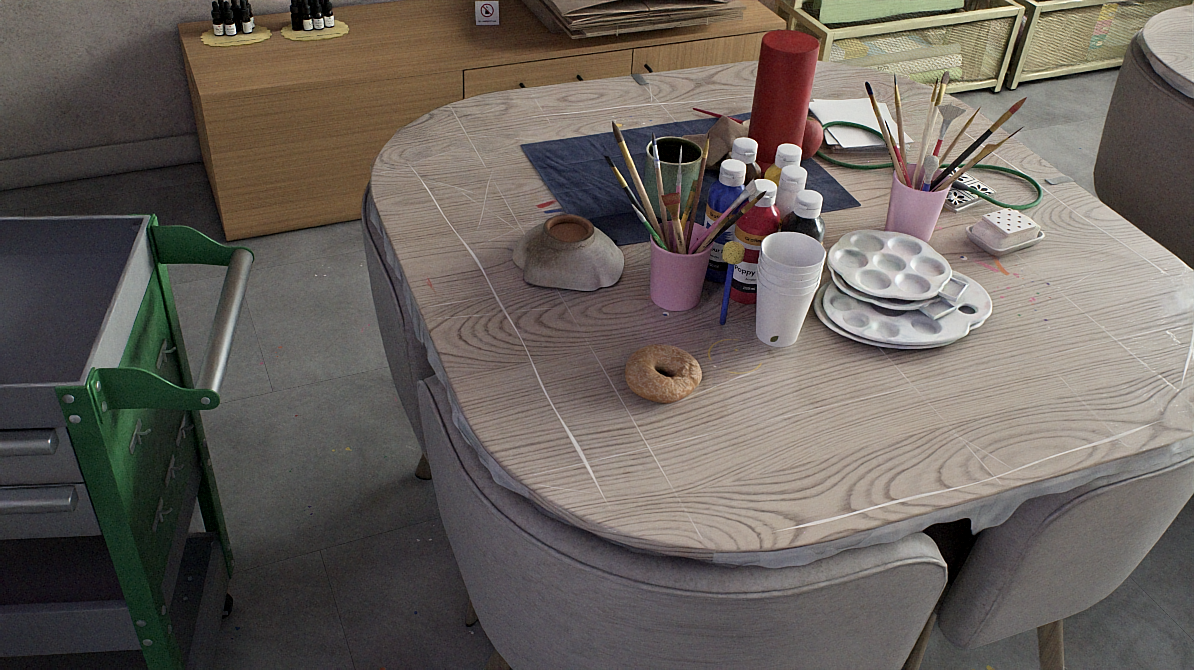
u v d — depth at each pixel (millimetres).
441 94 2763
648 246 1507
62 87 2819
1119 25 4083
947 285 1413
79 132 2904
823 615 1142
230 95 2548
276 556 1996
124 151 2970
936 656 1903
